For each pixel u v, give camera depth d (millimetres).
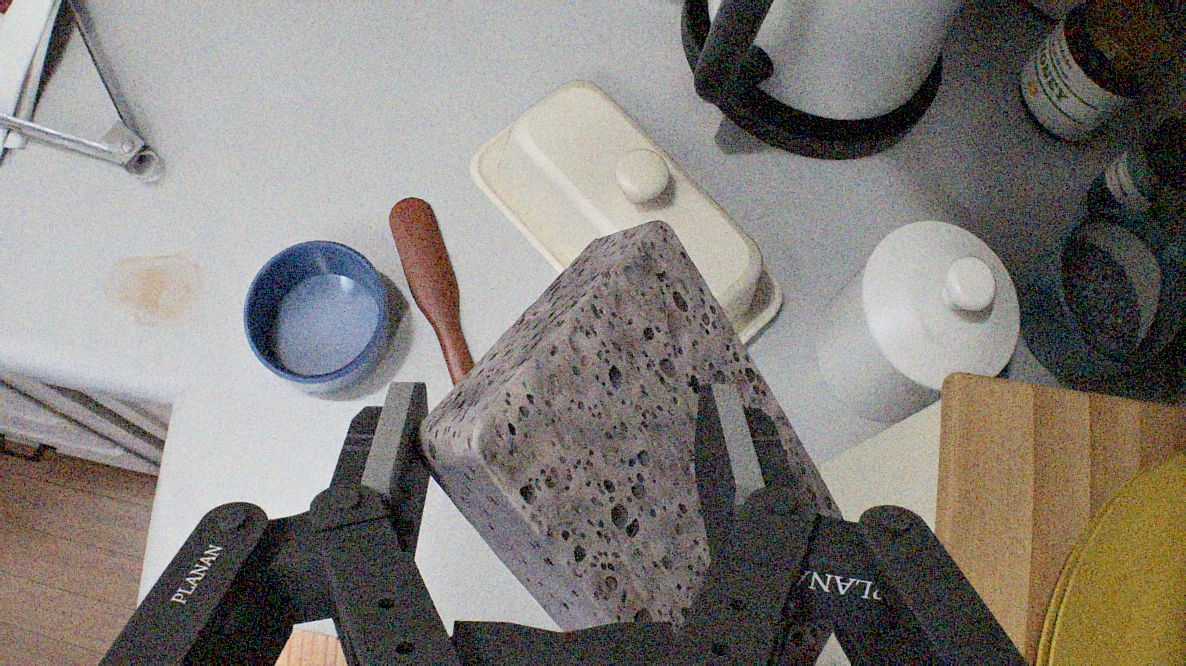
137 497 1348
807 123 576
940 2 471
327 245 501
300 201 551
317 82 576
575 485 177
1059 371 557
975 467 343
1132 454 352
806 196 586
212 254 535
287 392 516
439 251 546
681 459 197
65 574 1296
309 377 479
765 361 551
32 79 542
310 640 474
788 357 553
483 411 166
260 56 578
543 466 173
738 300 505
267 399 514
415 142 569
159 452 1060
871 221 585
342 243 546
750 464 165
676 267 203
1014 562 333
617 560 182
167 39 576
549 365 177
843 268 574
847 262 575
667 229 203
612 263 193
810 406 545
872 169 597
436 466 175
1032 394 355
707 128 592
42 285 517
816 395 548
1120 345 547
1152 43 519
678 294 203
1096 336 547
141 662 115
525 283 550
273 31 584
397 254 547
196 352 517
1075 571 306
